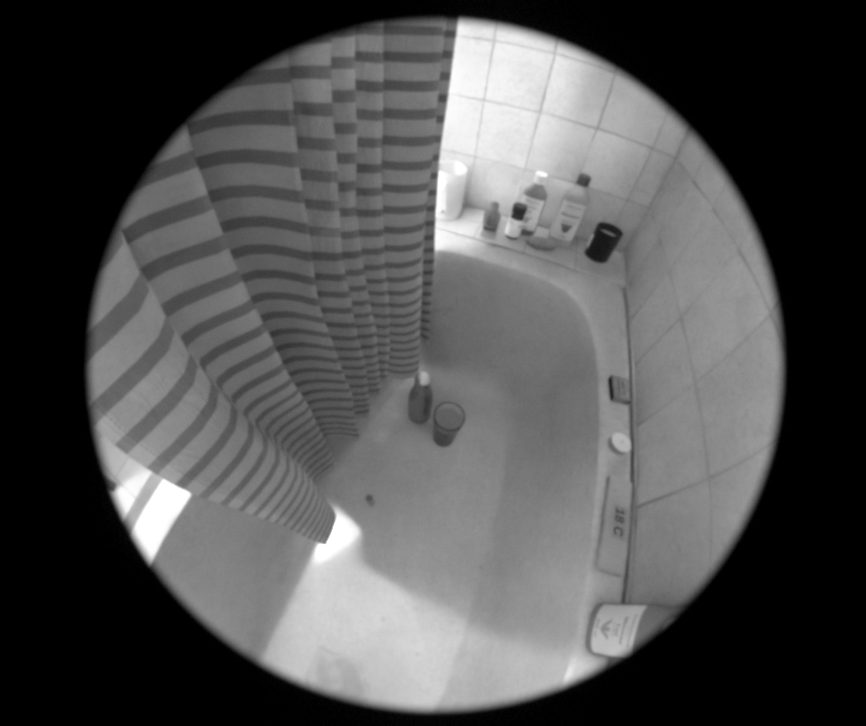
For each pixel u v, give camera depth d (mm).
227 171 247
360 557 733
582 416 615
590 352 666
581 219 815
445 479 872
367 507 807
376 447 909
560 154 771
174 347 171
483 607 664
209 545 460
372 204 440
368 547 749
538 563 545
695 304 466
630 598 367
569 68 604
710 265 446
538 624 443
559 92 658
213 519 459
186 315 237
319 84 234
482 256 812
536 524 630
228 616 533
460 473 886
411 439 934
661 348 537
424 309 853
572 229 832
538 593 493
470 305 910
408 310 650
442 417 861
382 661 601
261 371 338
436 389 1049
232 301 258
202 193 190
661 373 511
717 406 352
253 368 328
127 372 141
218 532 477
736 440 301
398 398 1014
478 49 637
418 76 322
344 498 815
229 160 240
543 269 802
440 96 454
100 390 128
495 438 961
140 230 174
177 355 173
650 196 759
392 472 870
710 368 388
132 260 130
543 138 756
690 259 514
